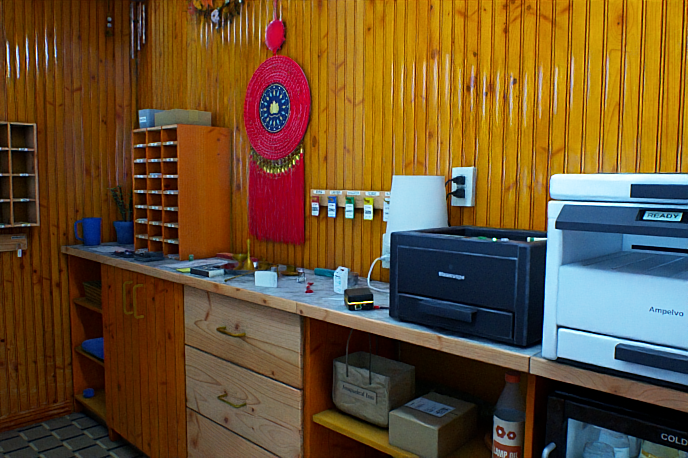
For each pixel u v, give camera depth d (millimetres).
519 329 1164
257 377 1775
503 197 1610
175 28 2799
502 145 1602
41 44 2747
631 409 1039
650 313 940
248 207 2458
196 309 2007
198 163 2404
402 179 1586
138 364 2360
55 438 2670
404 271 1367
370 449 1853
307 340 1626
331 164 2084
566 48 1456
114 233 3084
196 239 2423
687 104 1270
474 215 1678
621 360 950
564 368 1064
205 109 2647
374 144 1934
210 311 1944
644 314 947
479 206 1664
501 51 1586
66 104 2855
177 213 2501
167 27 2852
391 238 1390
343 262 2070
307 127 2163
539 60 1509
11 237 2695
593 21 1405
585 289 1015
